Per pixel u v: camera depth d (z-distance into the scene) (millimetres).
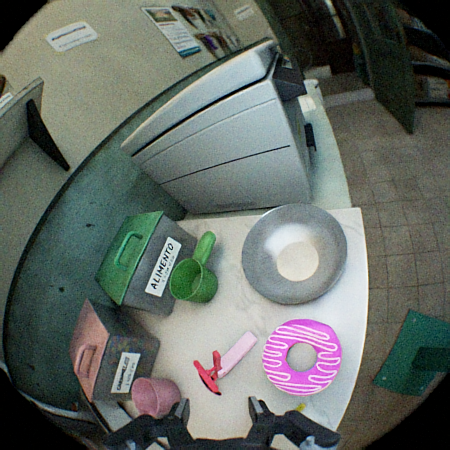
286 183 368
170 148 374
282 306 224
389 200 880
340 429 263
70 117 339
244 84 217
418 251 609
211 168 397
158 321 321
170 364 243
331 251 215
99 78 394
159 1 533
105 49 382
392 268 676
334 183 402
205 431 130
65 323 285
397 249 707
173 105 273
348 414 321
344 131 1473
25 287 219
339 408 91
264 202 453
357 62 1674
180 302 325
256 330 220
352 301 174
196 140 335
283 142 283
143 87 548
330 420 83
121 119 484
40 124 204
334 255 207
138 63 515
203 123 295
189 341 259
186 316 297
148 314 348
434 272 481
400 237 726
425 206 680
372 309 633
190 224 466
